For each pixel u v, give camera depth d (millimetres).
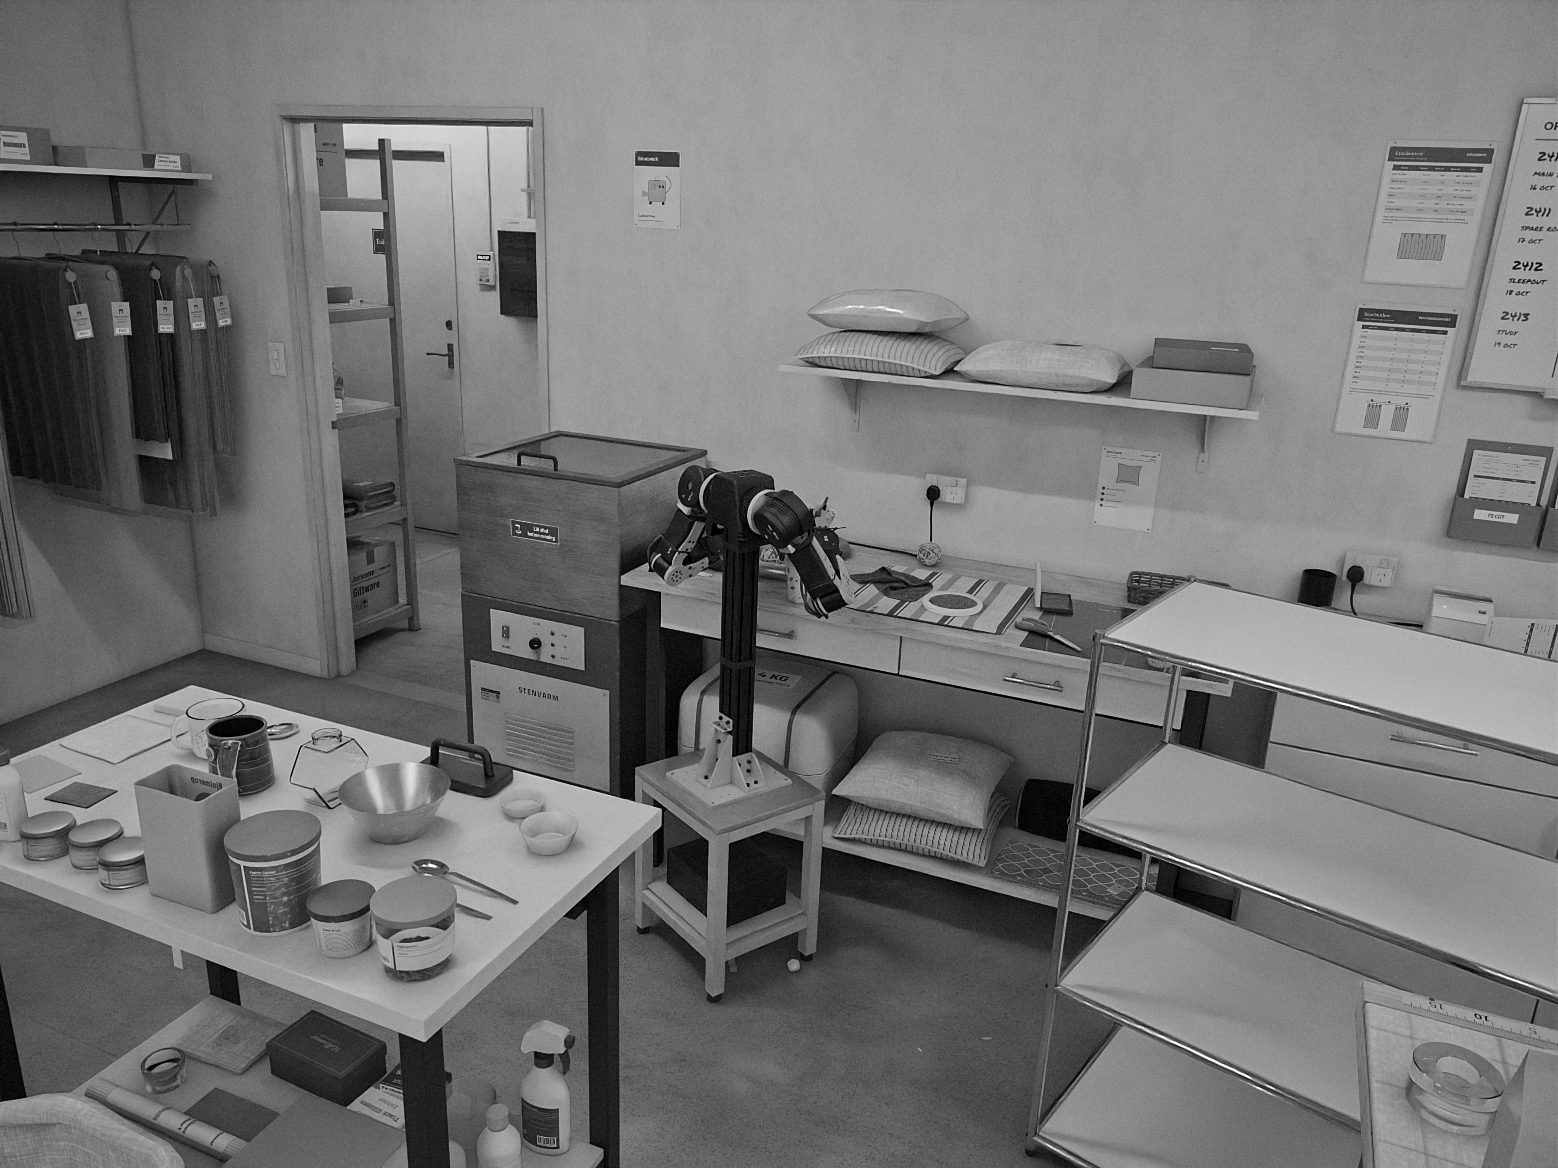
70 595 4185
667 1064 2582
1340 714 2587
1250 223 2821
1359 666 1933
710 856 2674
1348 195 2723
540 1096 1978
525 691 3405
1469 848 2094
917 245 3156
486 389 6035
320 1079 2101
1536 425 2698
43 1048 2547
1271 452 2942
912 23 3006
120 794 1863
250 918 1519
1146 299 2962
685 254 3436
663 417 3615
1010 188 3020
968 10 2944
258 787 1883
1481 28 2538
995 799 3236
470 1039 2631
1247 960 2348
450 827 1810
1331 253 2769
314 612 4457
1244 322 2885
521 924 1577
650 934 3036
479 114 3574
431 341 6190
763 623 2979
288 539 4406
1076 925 3156
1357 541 2918
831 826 3209
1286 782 2313
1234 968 2320
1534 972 1749
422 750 2054
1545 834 2485
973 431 3235
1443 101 2601
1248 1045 2104
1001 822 3271
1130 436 3069
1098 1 2821
